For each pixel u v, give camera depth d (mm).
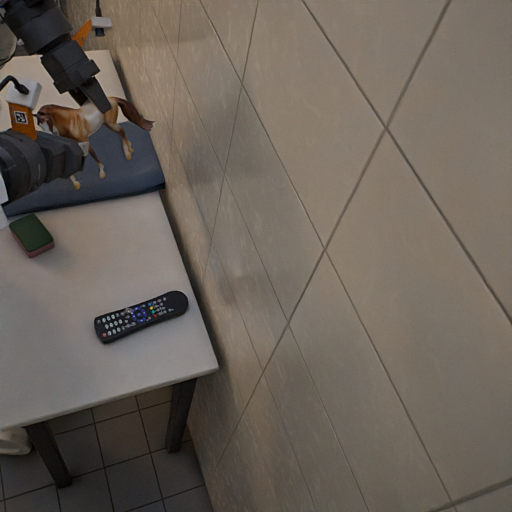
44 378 1144
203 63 960
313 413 813
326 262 675
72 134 946
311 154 655
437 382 513
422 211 483
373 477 674
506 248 402
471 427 480
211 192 1073
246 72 789
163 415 1917
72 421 1855
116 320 1219
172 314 1251
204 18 909
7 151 686
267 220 829
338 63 560
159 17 1171
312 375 787
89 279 1287
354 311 634
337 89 572
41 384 1136
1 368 1140
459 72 410
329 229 650
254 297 958
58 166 791
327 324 707
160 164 1460
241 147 869
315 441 828
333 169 613
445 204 453
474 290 442
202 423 1646
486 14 376
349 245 614
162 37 1181
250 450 1191
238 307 1060
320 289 706
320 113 615
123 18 1527
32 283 1257
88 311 1243
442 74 427
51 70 972
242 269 989
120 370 1181
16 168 690
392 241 535
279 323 869
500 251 408
